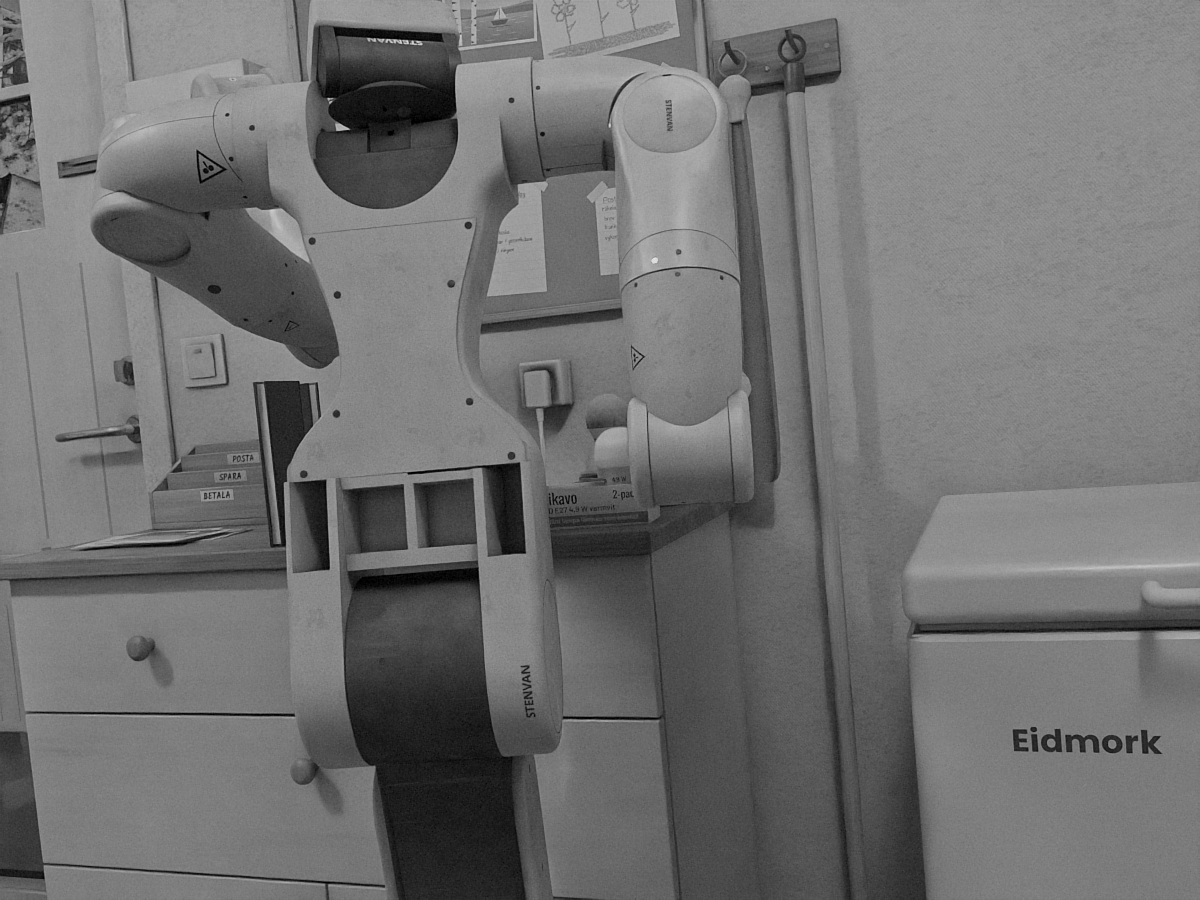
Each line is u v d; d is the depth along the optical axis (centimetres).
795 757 164.9
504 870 98.4
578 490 132.6
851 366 157.8
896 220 154.2
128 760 153.3
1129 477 147.5
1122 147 144.6
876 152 154.4
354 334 94.4
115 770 154.2
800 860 165.9
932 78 151.3
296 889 146.1
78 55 209.5
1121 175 144.9
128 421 211.6
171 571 146.0
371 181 95.8
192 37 188.1
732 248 90.1
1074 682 93.7
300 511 94.9
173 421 195.7
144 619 150.5
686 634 139.8
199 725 149.0
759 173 159.7
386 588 94.2
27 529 222.7
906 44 152.0
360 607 92.6
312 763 141.4
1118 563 92.0
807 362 159.7
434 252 94.3
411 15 101.7
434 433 93.5
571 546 127.7
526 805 97.8
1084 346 147.9
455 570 96.6
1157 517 111.5
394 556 93.1
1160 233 144.0
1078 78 145.6
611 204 165.8
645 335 87.8
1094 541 101.1
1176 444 145.4
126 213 99.7
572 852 133.0
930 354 154.2
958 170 151.2
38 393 219.0
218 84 133.2
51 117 212.6
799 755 164.7
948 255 152.4
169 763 151.1
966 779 97.1
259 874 147.8
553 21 166.4
